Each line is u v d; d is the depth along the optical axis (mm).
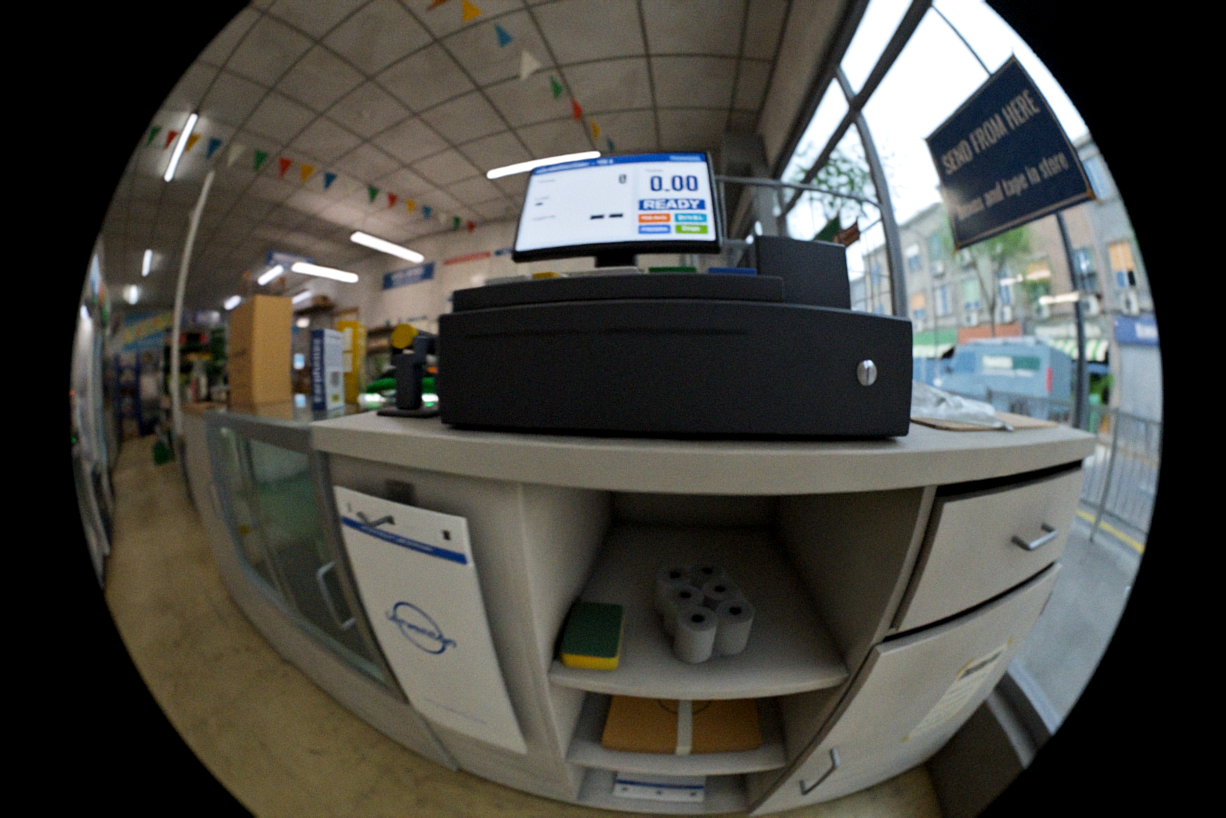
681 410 241
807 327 219
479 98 1700
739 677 284
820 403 223
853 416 219
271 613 444
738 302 227
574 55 1379
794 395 226
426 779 367
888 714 211
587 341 247
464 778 410
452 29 931
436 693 301
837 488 206
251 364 450
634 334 240
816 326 217
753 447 223
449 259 4281
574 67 1503
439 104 1649
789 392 226
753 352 228
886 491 271
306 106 1005
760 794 286
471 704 289
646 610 425
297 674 508
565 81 1646
